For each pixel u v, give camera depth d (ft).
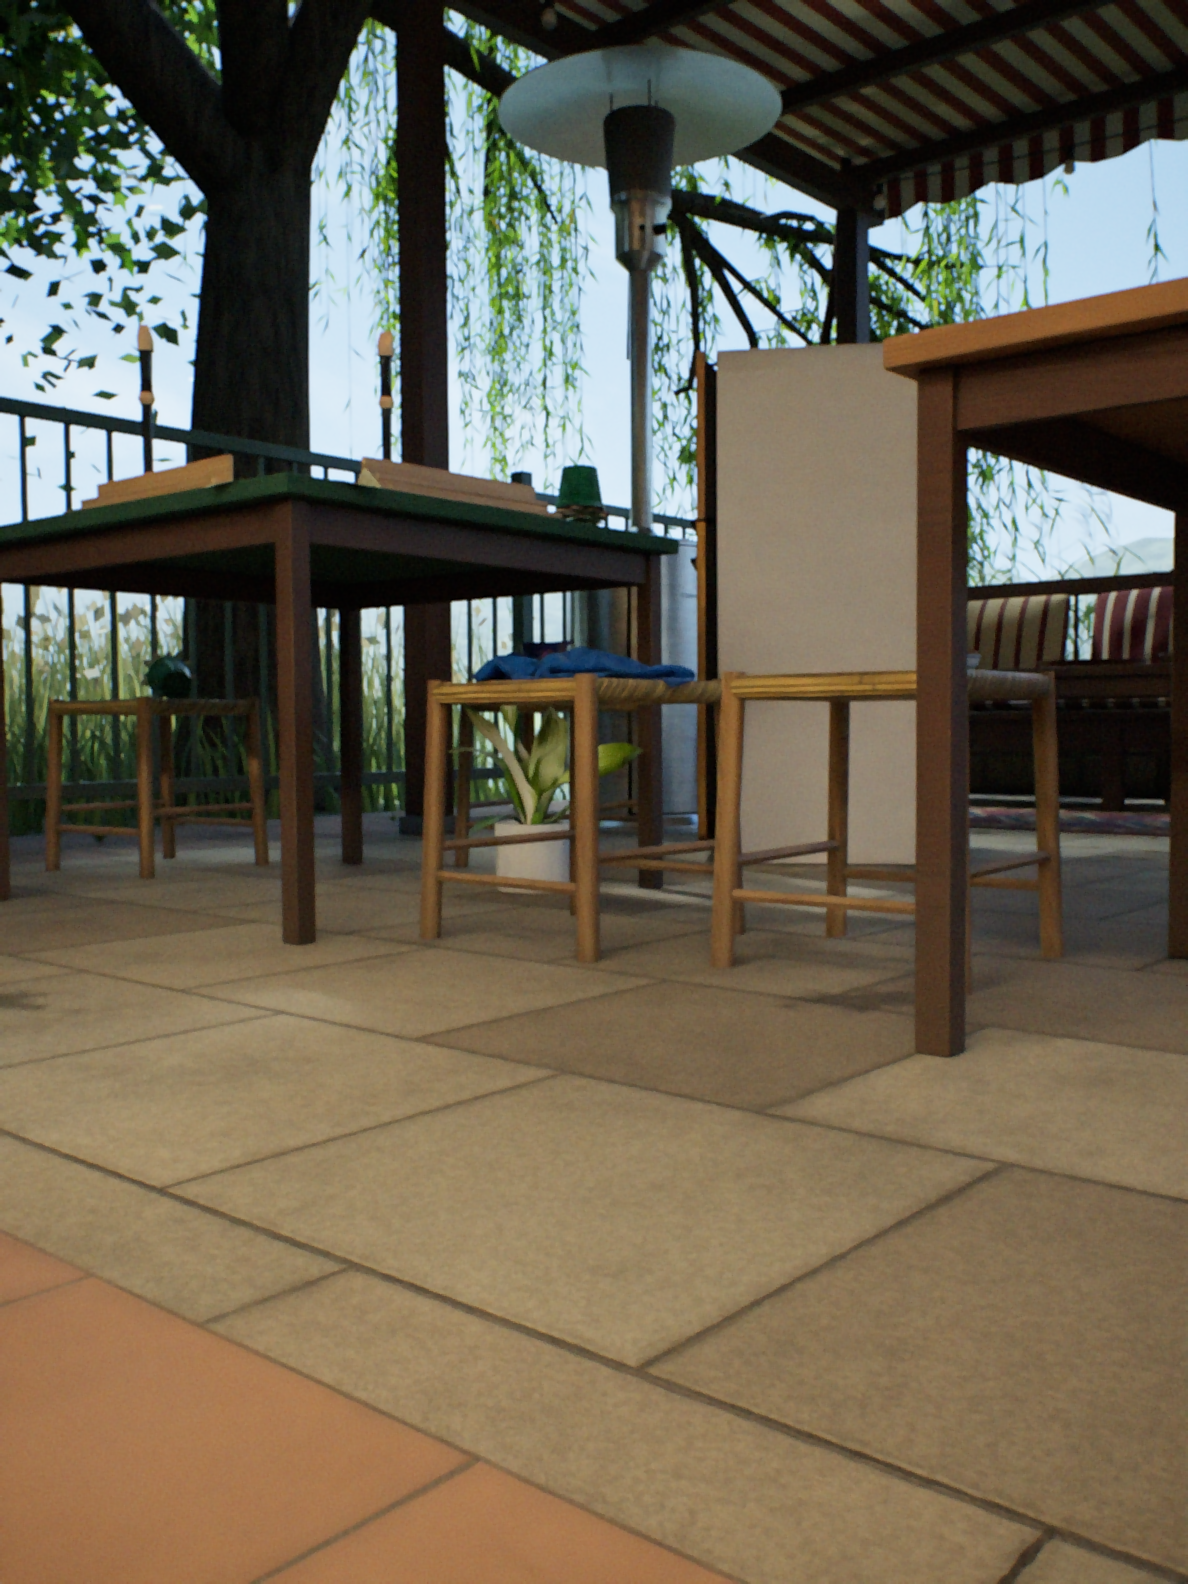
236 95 18.989
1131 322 3.616
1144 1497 1.775
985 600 18.312
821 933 6.587
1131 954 5.930
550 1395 2.057
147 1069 4.045
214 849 11.405
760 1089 3.775
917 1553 1.659
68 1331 2.287
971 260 25.464
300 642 6.290
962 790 4.126
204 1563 1.649
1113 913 7.207
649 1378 2.108
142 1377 2.123
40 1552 1.673
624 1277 2.495
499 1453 1.893
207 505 6.486
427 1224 2.768
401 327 12.717
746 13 14.444
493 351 37.159
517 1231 2.726
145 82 18.303
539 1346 2.219
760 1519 1.732
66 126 29.007
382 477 6.955
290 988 5.288
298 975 5.565
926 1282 2.463
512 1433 1.947
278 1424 1.977
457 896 8.125
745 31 14.821
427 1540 1.692
